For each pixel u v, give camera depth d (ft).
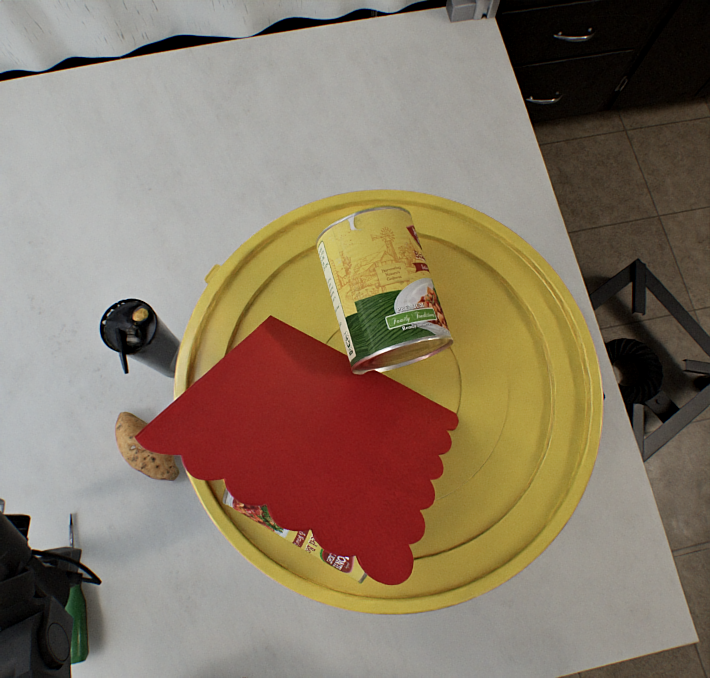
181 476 2.583
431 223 1.578
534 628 2.432
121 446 2.469
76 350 2.733
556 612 2.450
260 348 1.378
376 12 3.958
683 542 4.952
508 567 1.317
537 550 1.328
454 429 1.402
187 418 1.129
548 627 2.434
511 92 3.152
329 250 1.366
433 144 3.058
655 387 5.043
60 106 3.097
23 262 2.850
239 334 1.508
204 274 2.844
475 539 1.359
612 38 4.653
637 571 2.497
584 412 1.443
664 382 5.332
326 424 1.245
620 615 2.448
